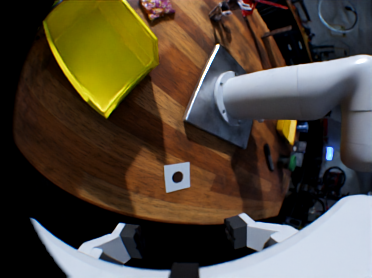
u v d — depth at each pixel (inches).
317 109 6.29
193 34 8.83
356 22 29.34
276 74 7.46
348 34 45.76
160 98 7.70
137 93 6.57
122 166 6.06
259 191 18.17
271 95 7.65
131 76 6.04
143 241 2.12
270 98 7.77
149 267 29.82
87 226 17.20
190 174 9.67
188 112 8.72
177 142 8.82
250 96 8.67
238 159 13.88
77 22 2.08
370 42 34.13
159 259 34.38
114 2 2.71
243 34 13.55
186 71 8.88
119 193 5.76
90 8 2.23
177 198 8.83
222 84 10.34
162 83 7.68
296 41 60.20
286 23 63.84
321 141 149.95
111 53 4.79
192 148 9.74
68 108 3.40
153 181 7.53
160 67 7.41
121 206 5.73
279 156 22.44
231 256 72.48
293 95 6.74
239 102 9.44
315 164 172.17
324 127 146.08
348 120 5.20
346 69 4.43
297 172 179.24
